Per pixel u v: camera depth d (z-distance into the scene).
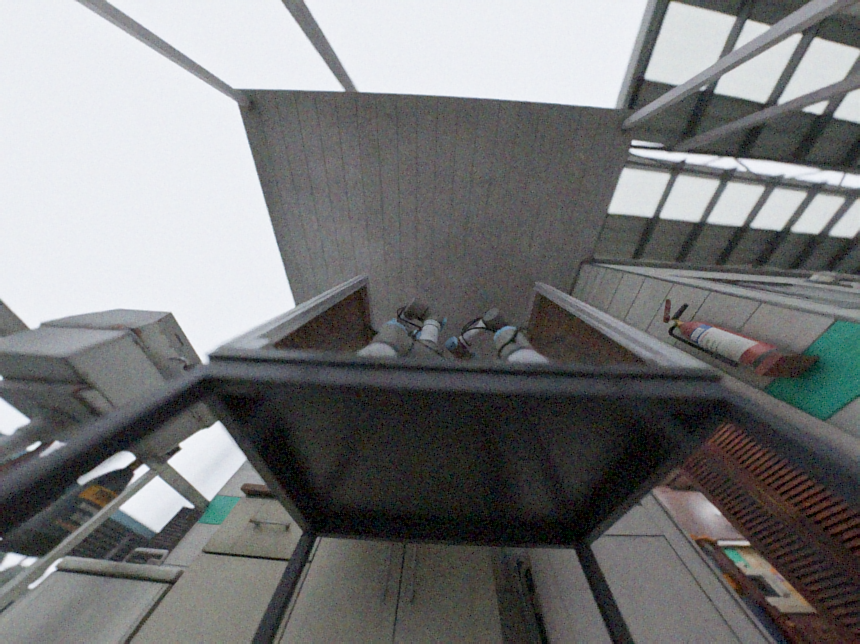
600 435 0.390
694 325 0.740
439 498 0.528
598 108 1.128
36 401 0.425
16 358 0.401
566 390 0.289
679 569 0.708
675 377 0.319
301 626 0.514
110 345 0.455
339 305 0.766
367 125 1.191
